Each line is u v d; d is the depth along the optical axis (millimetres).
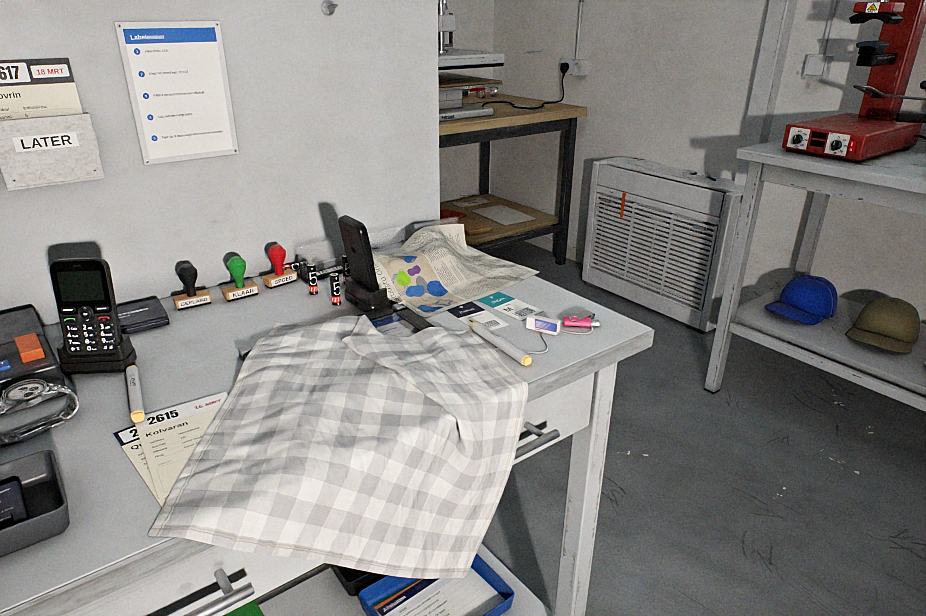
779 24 2218
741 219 1981
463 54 2589
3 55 771
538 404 851
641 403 2184
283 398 715
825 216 2324
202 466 625
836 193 1746
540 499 1758
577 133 3170
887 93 1873
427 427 689
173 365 806
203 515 567
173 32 868
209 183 971
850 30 2107
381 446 658
